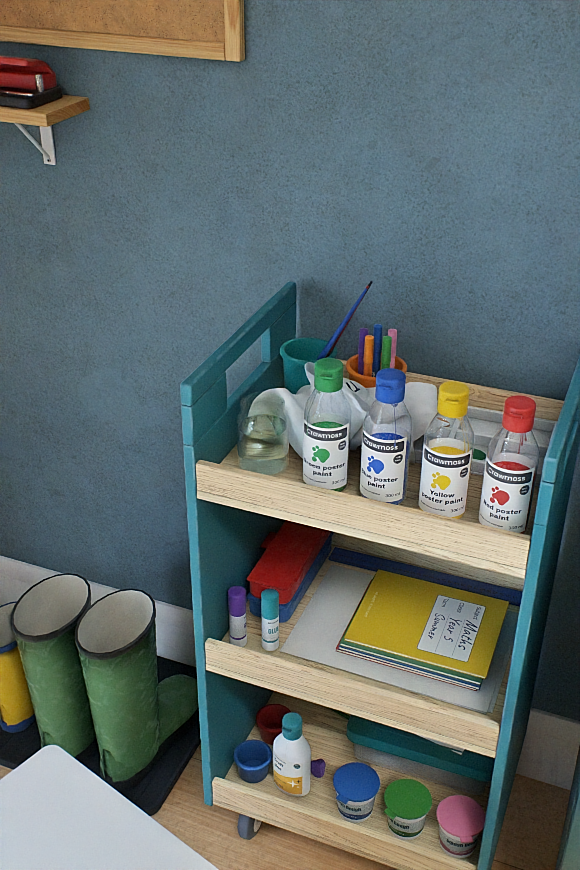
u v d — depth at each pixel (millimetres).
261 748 1577
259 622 1459
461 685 1346
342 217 1373
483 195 1283
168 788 1668
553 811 1665
